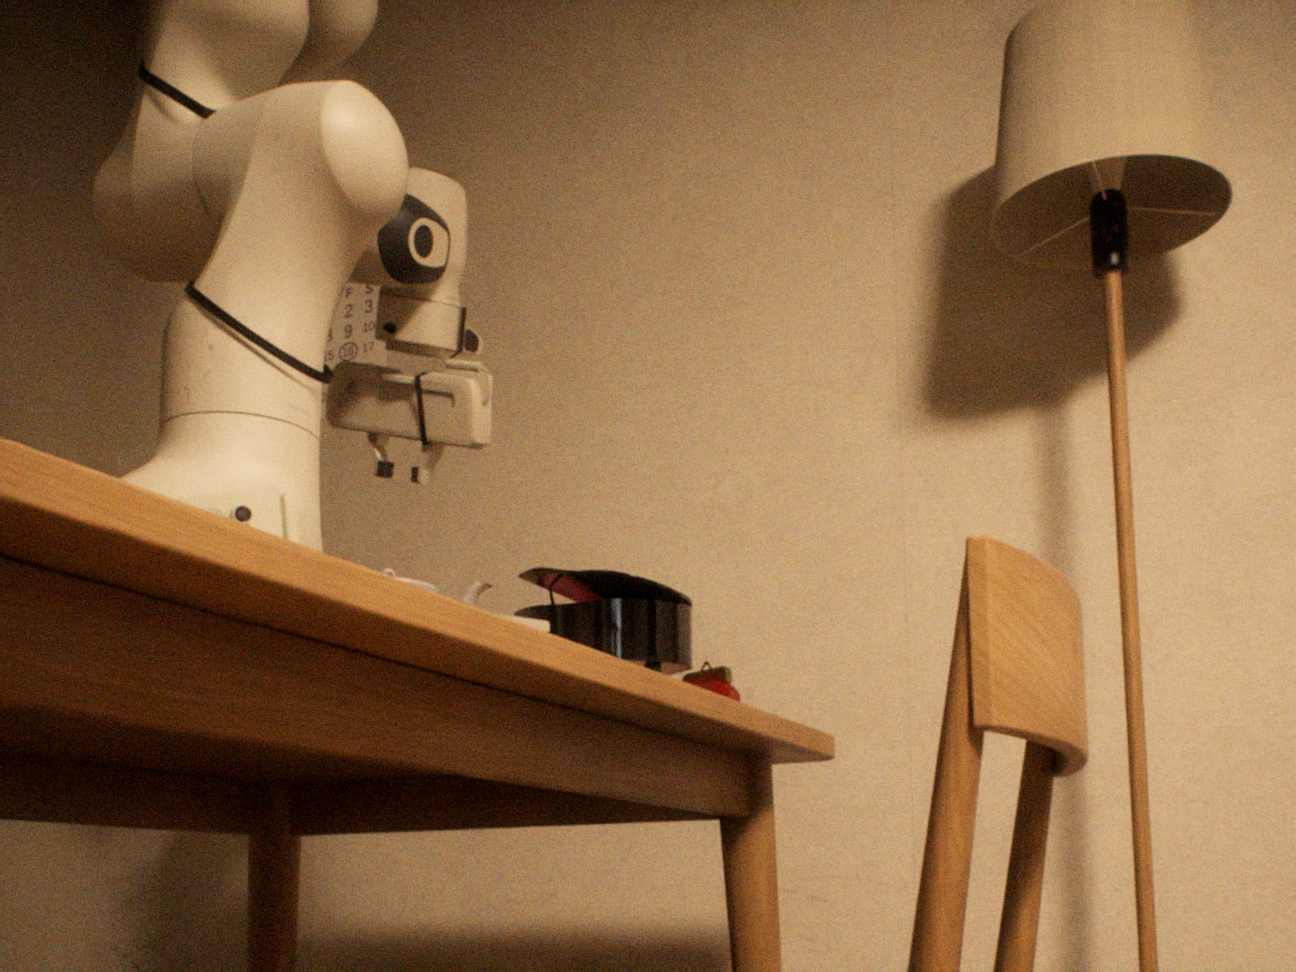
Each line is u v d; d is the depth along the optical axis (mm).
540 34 2098
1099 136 1442
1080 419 1697
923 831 1717
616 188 2010
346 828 1692
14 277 2183
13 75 2205
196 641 737
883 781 1745
